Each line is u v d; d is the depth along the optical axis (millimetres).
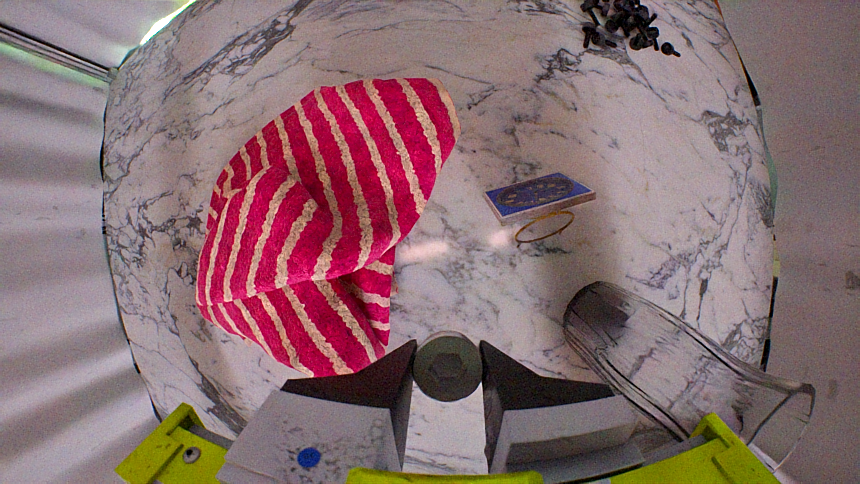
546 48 223
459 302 255
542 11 217
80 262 246
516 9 219
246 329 205
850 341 102
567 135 232
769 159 506
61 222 211
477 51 229
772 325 222
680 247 231
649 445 257
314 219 194
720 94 203
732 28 178
